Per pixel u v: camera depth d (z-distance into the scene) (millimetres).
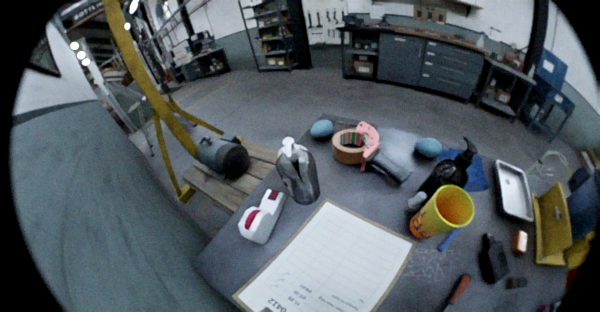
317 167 442
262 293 229
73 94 298
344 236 300
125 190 435
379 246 273
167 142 1832
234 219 357
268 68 3152
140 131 2435
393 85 2115
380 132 511
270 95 2259
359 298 207
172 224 601
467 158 196
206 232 921
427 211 224
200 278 333
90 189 204
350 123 562
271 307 208
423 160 408
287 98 2102
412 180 371
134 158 1066
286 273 258
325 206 354
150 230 370
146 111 2634
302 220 342
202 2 2272
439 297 169
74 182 145
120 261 141
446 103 1681
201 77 4404
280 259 280
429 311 154
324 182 406
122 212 296
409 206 307
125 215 300
